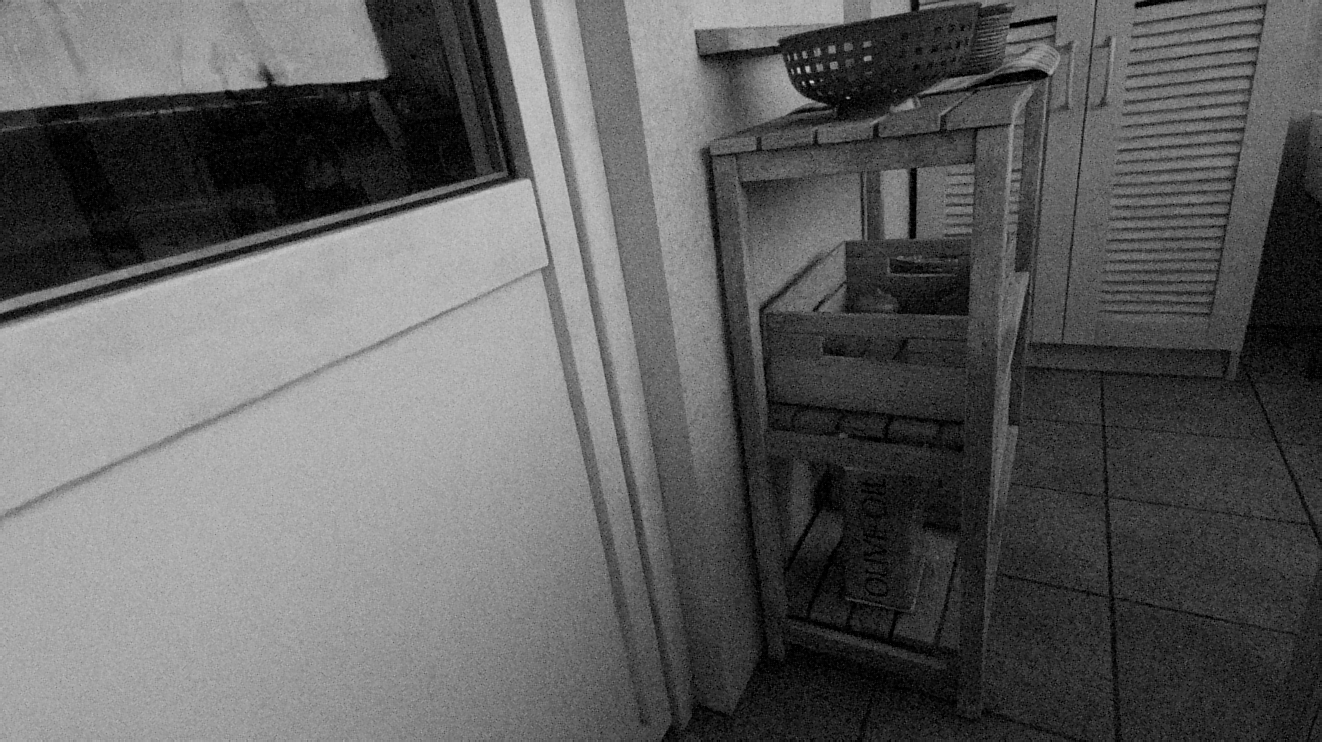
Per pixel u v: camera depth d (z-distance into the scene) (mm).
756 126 866
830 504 1300
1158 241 1621
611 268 746
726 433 921
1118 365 1796
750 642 1062
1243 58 1416
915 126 668
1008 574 1194
